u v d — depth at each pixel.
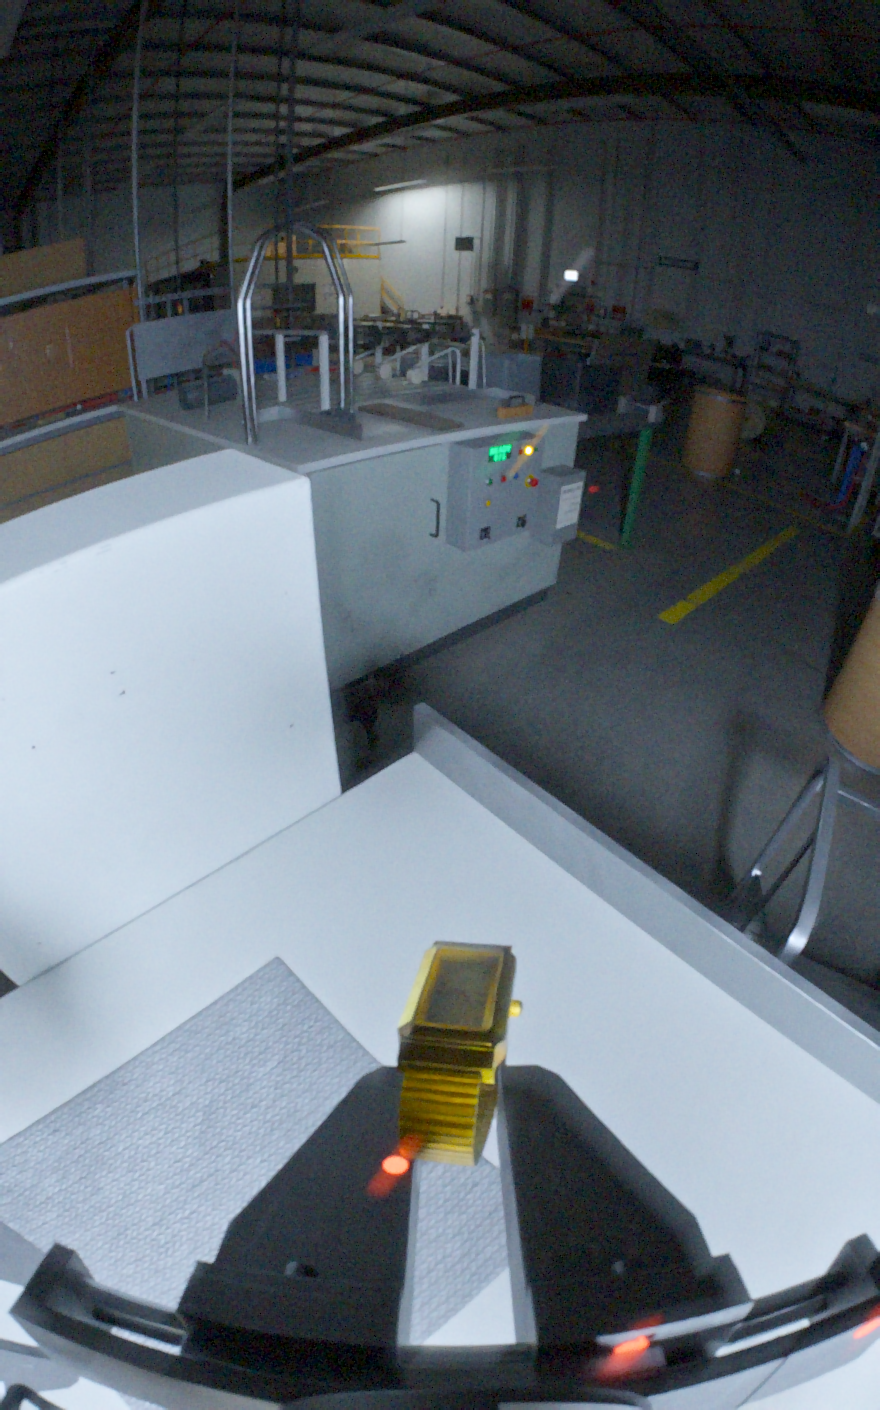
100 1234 0.271
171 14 3.485
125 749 0.420
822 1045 0.395
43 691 0.346
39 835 0.391
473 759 0.619
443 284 15.754
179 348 2.784
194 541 0.379
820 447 8.089
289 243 3.434
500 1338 0.247
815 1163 0.329
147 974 0.464
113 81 5.324
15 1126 0.324
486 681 2.466
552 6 4.192
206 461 0.463
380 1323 0.052
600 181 10.474
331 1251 0.072
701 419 4.983
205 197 16.099
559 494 2.370
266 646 0.475
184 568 0.384
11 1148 0.305
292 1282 0.059
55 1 1.796
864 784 2.047
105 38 3.624
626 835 1.859
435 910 0.543
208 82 6.633
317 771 0.605
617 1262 0.063
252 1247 0.070
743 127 7.238
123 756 0.422
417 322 10.633
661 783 2.044
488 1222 0.320
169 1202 0.307
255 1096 0.389
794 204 7.739
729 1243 0.289
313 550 0.460
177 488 0.407
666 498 4.553
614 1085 0.410
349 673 2.212
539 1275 0.066
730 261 9.637
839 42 2.775
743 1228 0.297
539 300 13.811
